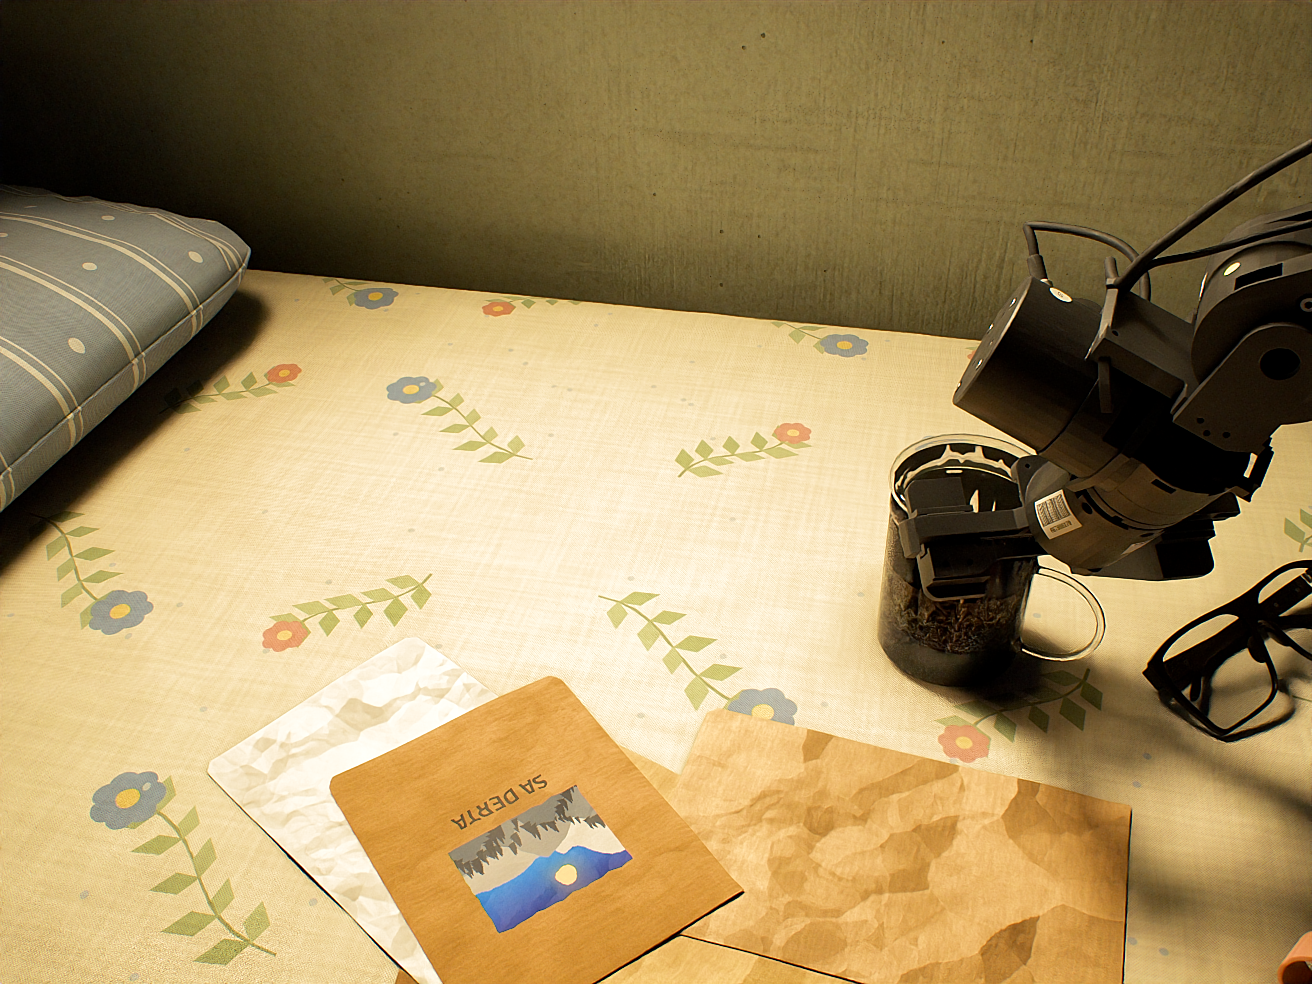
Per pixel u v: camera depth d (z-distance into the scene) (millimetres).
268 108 1198
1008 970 608
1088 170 1055
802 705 747
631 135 1130
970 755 716
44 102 1252
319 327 1109
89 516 907
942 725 734
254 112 1204
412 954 622
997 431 962
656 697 755
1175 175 1041
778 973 608
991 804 685
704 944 623
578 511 898
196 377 1047
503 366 1050
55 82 1235
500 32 1100
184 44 1178
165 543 879
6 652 800
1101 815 679
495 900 644
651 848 665
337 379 1042
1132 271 504
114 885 662
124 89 1222
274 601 831
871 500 900
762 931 625
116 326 949
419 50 1128
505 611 819
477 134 1164
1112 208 1069
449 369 1049
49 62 1223
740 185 1134
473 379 1037
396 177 1211
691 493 911
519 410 1000
